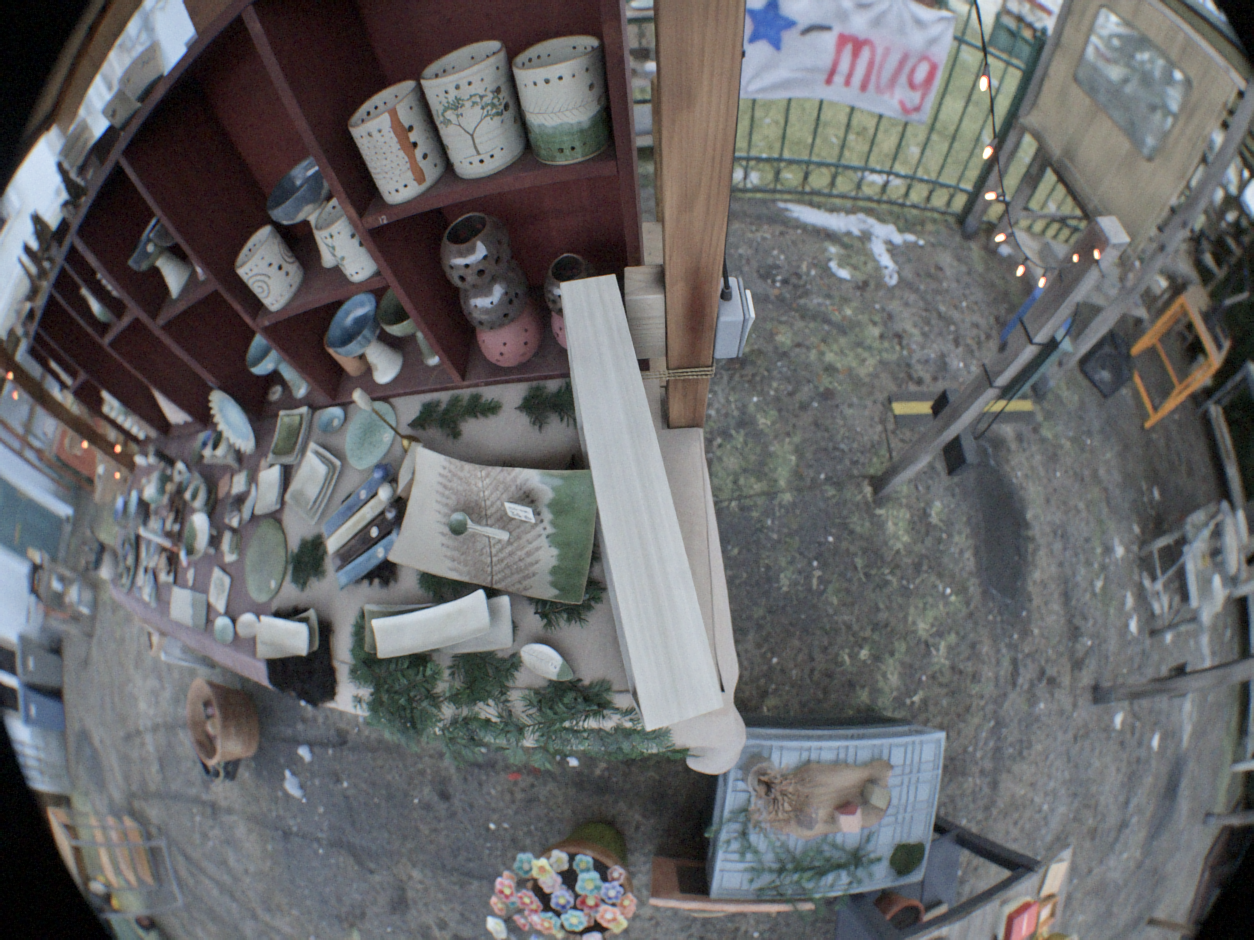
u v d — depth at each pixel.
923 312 1.871
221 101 0.323
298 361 0.689
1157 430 1.536
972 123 2.815
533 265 0.848
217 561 0.697
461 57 0.375
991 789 1.049
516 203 0.708
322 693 0.585
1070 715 1.083
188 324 0.553
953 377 1.725
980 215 1.909
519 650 0.639
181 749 1.073
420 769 1.223
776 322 1.859
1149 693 0.732
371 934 0.887
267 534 0.714
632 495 0.387
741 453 1.635
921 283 1.946
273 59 0.218
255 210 0.504
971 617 1.329
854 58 1.351
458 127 0.382
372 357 0.773
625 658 0.612
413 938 0.915
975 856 0.943
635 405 0.424
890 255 2.023
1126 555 1.297
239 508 0.736
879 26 1.192
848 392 1.714
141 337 0.542
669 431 0.768
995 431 1.612
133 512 0.710
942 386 1.709
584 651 0.636
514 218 0.737
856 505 1.534
